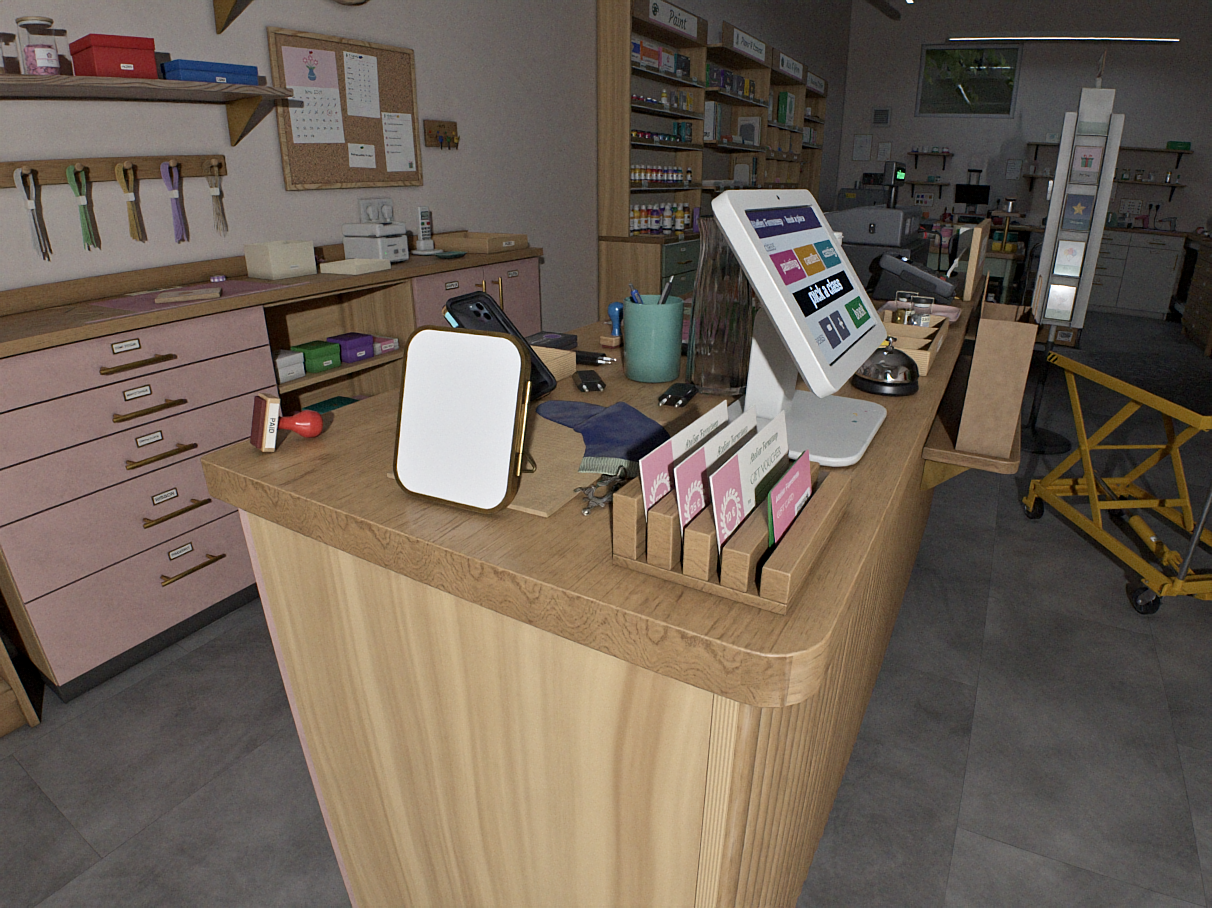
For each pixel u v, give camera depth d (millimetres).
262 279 1963
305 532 571
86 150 1610
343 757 736
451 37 2609
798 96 5699
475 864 669
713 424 531
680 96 4105
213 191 1880
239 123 1898
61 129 1547
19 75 1285
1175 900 1079
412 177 2585
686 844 492
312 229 2266
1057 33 5976
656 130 4163
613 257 3837
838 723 944
